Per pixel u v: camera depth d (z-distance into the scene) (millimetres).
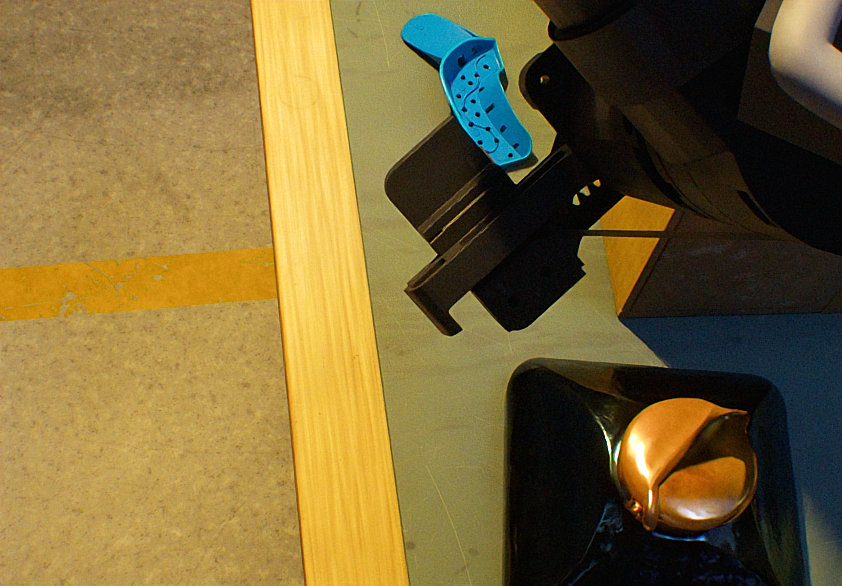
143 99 1594
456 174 321
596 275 518
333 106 555
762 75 175
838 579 459
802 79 158
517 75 571
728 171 205
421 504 459
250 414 1383
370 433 475
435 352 492
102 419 1362
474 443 473
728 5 183
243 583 1284
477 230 313
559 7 202
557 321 505
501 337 498
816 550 464
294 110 551
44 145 1543
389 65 566
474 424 477
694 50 189
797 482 478
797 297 503
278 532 1316
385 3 586
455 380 487
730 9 184
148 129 1571
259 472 1348
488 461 470
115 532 1299
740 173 200
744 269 475
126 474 1332
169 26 1662
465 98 554
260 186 1542
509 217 305
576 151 300
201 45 1650
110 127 1567
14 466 1325
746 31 187
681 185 235
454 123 319
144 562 1285
